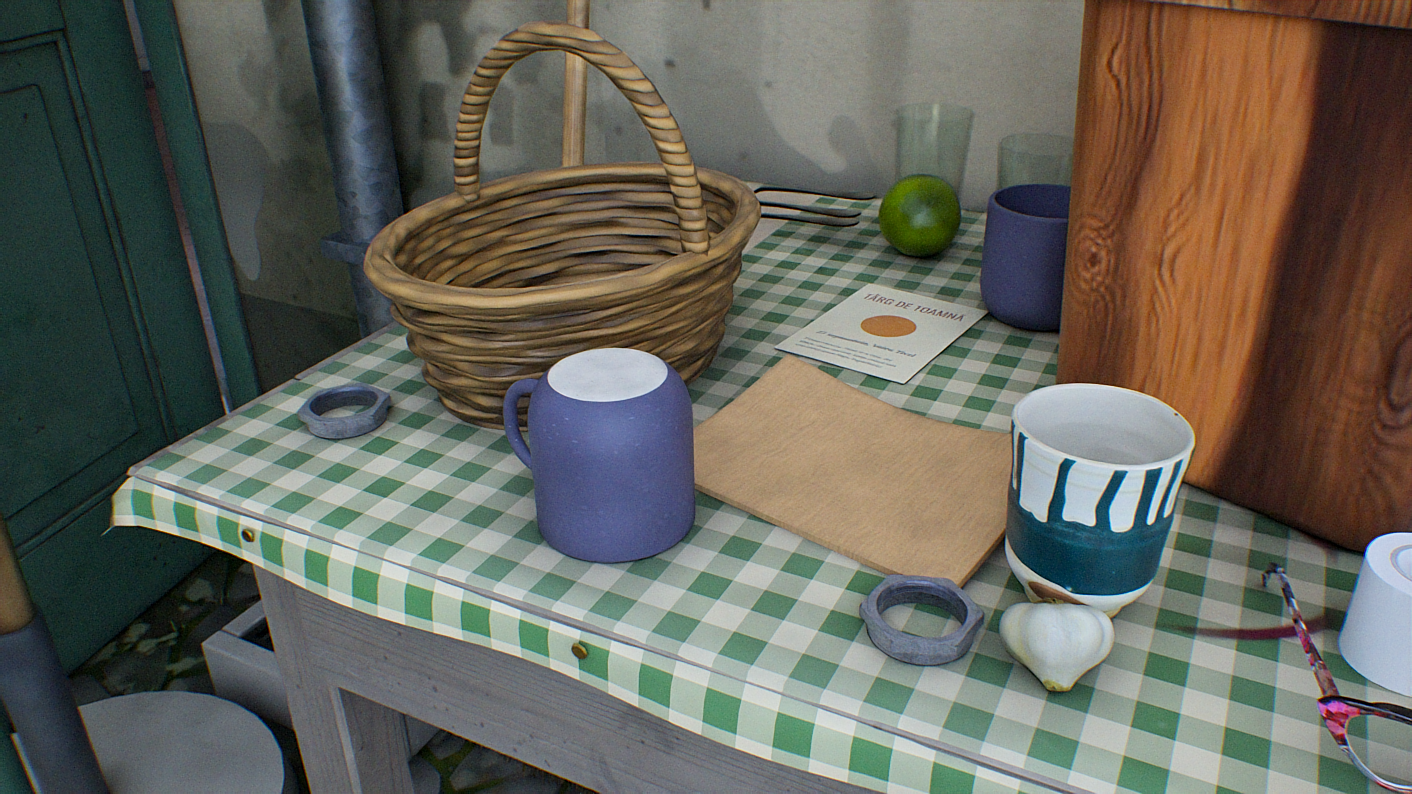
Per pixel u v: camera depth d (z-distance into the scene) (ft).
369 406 2.448
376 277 2.200
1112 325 2.082
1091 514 1.611
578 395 1.831
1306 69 1.665
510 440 2.123
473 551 1.960
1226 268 1.873
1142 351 2.054
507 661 2.059
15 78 4.650
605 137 4.260
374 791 2.687
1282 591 1.646
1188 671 1.662
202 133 5.276
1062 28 3.349
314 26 4.221
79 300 5.076
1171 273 1.953
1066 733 1.555
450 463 2.228
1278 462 1.932
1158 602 1.806
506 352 2.197
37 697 3.892
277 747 4.622
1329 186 1.702
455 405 2.360
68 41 4.839
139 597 5.644
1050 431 1.800
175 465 2.237
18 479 4.883
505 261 2.771
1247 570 1.877
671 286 2.275
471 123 2.533
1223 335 1.922
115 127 5.129
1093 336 2.122
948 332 2.730
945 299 2.929
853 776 1.623
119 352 5.369
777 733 1.654
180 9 5.006
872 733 1.596
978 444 2.182
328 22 4.197
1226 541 1.952
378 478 2.181
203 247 5.585
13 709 3.897
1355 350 1.763
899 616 1.785
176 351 5.675
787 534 1.992
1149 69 1.847
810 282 3.049
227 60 5.007
